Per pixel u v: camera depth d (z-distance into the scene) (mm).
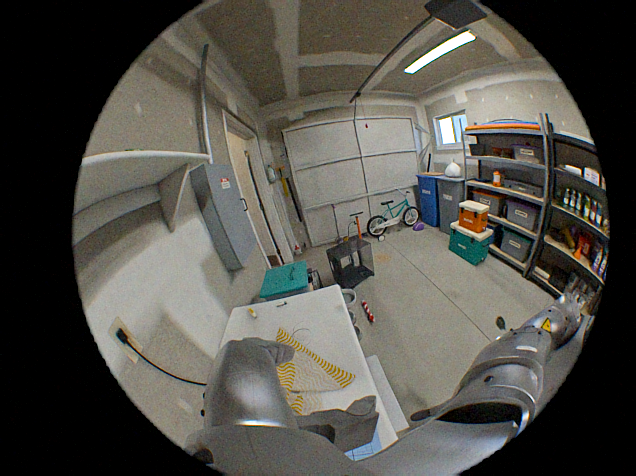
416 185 2926
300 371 327
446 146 2230
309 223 2778
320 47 828
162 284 292
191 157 320
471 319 979
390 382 764
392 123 2419
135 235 209
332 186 2636
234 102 1086
